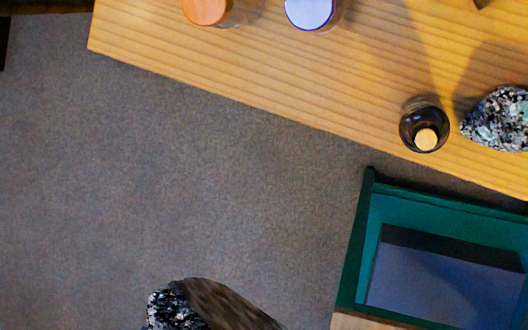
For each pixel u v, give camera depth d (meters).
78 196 1.511
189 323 0.176
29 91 1.457
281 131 1.342
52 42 1.406
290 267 1.434
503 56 0.490
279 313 1.477
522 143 0.479
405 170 1.304
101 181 1.484
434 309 1.113
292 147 1.347
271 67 0.536
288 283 1.448
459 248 1.123
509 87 0.475
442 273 1.090
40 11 0.931
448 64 0.501
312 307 1.452
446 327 0.706
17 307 1.659
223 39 0.538
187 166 1.419
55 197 1.528
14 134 1.502
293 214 1.393
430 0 0.490
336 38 0.516
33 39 1.415
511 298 1.074
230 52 0.540
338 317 0.701
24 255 1.602
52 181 1.516
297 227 1.400
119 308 1.582
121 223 1.506
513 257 1.120
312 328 1.468
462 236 1.165
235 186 1.406
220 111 1.361
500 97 0.477
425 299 1.112
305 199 1.376
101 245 1.538
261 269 1.453
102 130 1.443
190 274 1.503
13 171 1.534
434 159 0.527
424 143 0.424
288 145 1.348
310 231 1.396
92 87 1.416
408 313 1.127
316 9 0.407
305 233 1.400
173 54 0.553
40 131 1.482
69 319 1.630
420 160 0.530
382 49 0.510
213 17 0.425
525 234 1.136
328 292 1.431
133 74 1.383
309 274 1.428
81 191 1.505
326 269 1.414
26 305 1.650
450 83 0.505
